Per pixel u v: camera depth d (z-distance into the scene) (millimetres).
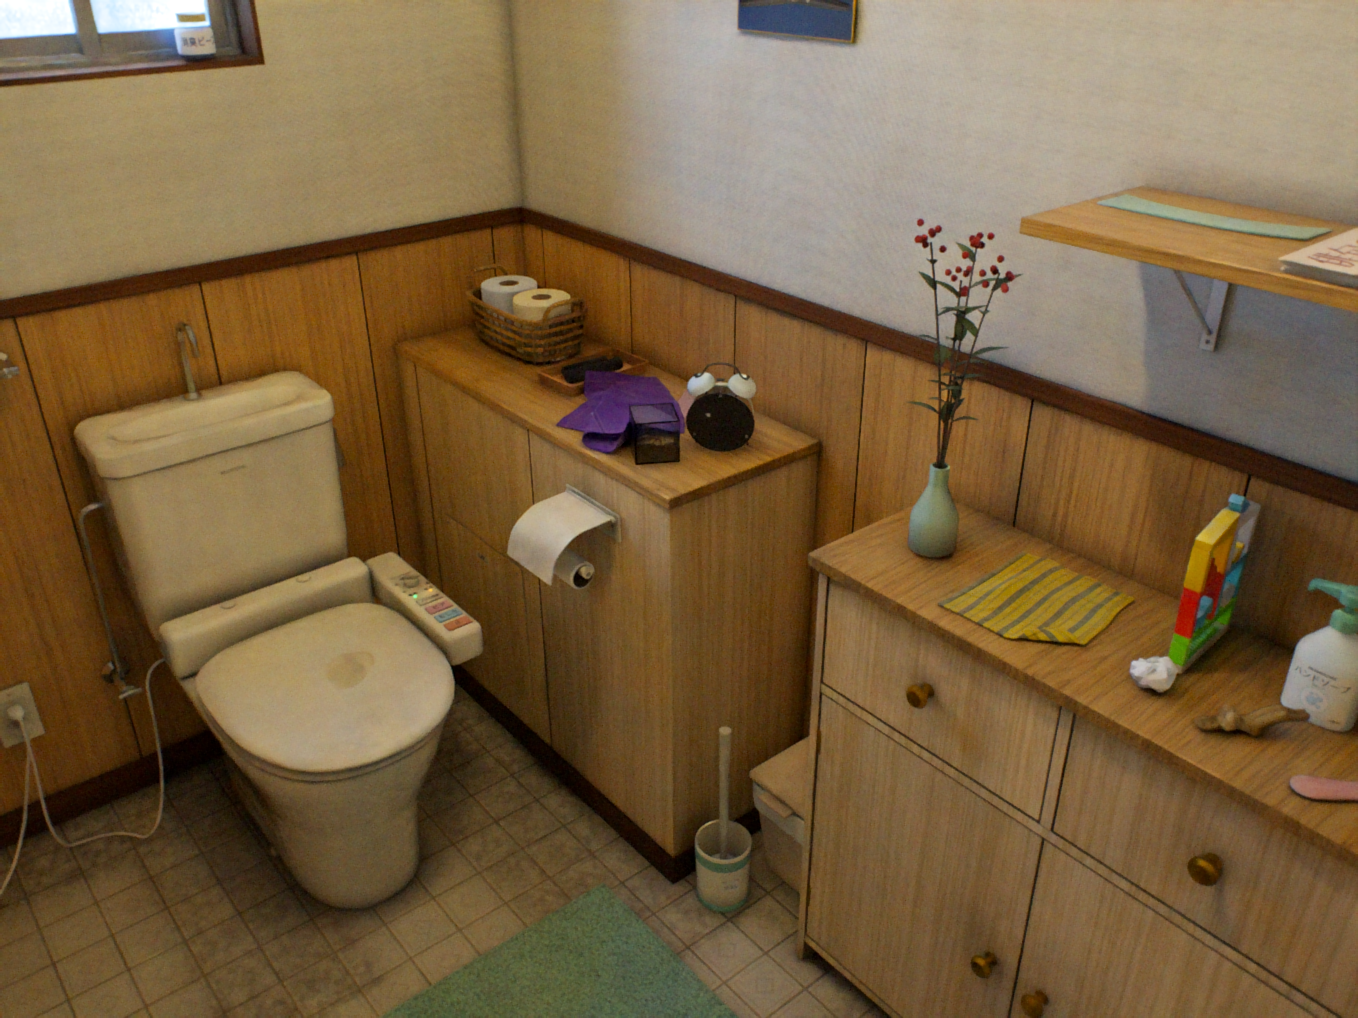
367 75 2214
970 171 1597
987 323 1653
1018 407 1656
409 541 2671
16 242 1935
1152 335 1459
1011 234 1577
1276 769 1241
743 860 2090
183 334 2112
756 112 1887
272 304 2257
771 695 2195
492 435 2234
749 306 2048
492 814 2374
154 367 2155
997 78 1520
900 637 1582
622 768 2233
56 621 2210
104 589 2248
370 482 2546
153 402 2154
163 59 2048
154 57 2038
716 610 1995
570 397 2182
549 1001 1963
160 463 2004
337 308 2348
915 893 1730
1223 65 1292
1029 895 1538
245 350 2256
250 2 2033
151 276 2083
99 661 2295
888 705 1646
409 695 1962
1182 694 1359
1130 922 1413
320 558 2296
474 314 2427
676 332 2239
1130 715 1324
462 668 2721
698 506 1868
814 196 1843
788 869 2173
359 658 2057
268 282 2236
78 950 2071
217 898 2177
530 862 2255
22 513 2099
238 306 2215
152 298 2108
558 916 2121
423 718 1912
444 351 2409
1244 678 1386
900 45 1625
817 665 1744
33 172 1914
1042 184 1516
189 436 2025
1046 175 1507
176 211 2080
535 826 2343
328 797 1888
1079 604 1526
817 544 2101
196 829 2340
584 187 2332
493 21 2339
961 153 1600
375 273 2373
